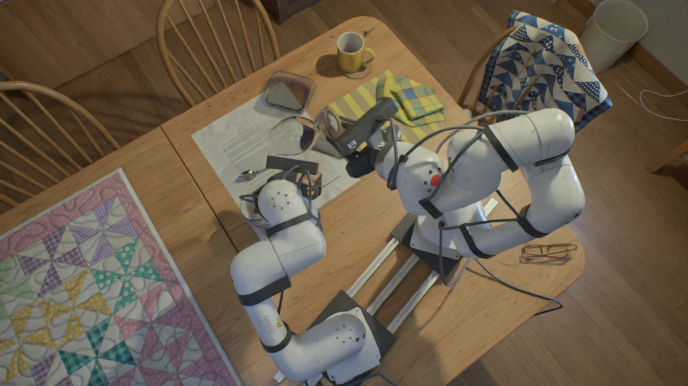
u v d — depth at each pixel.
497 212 1.255
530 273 1.194
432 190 0.755
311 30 2.422
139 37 2.361
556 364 1.822
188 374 1.109
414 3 2.481
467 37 2.398
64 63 2.236
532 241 1.225
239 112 1.374
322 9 2.471
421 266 1.203
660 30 2.149
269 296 0.793
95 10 2.148
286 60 1.440
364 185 1.286
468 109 1.588
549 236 1.230
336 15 2.456
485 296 1.174
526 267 1.200
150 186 1.290
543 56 1.320
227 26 1.519
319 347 0.839
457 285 1.185
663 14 2.096
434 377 1.106
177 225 1.249
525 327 1.873
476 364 1.824
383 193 1.277
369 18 1.497
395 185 0.787
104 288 1.184
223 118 1.367
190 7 2.405
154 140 1.342
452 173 0.777
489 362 1.826
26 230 1.242
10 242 1.230
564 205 0.771
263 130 1.351
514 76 1.468
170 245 1.229
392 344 1.134
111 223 1.247
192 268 1.206
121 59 2.364
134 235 1.235
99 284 1.188
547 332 1.866
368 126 0.792
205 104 1.385
